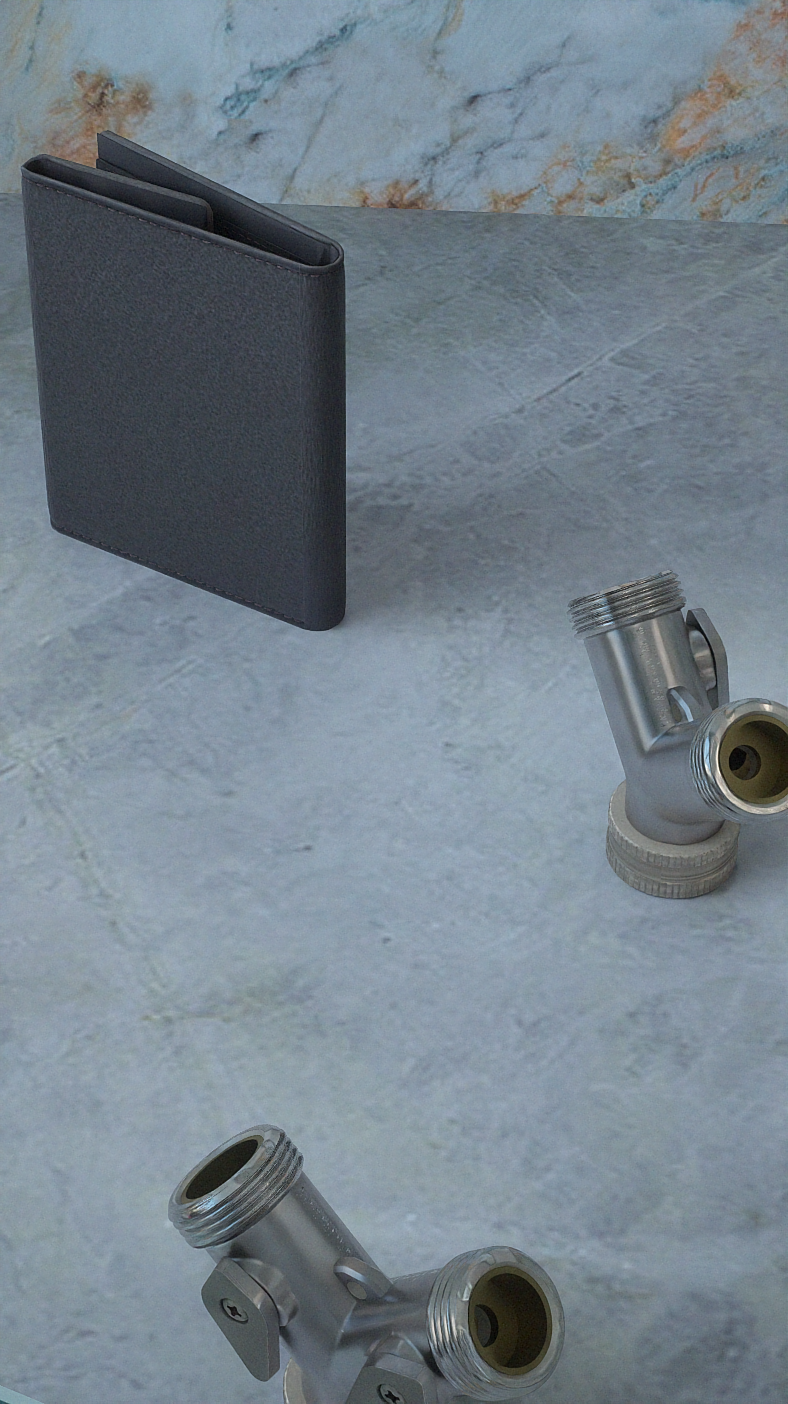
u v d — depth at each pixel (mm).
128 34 871
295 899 692
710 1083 652
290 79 877
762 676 749
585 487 805
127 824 709
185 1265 615
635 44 863
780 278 878
